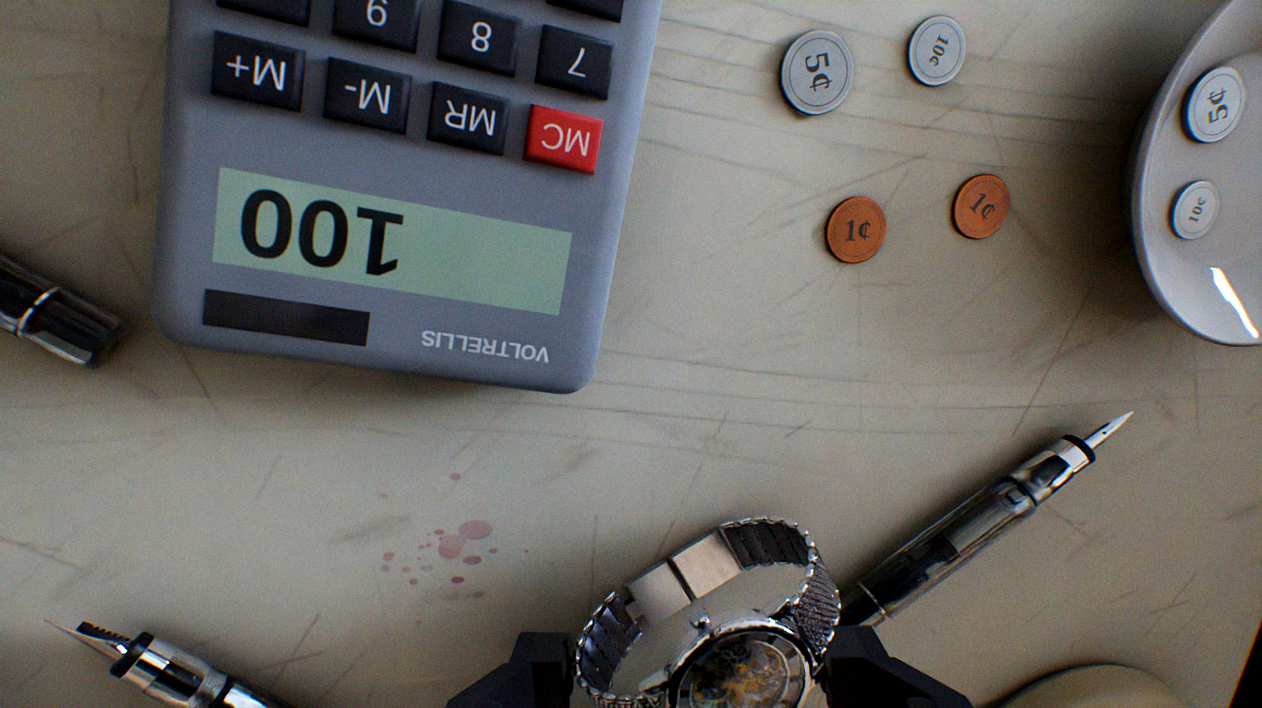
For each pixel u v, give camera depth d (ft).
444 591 0.631
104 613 0.571
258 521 0.578
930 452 0.706
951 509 0.732
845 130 0.595
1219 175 0.659
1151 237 0.636
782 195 0.599
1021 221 0.656
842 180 0.607
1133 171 0.586
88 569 0.559
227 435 0.554
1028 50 0.612
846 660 0.546
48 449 0.528
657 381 0.620
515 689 0.556
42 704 0.580
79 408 0.525
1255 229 0.686
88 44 0.467
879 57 0.585
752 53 0.561
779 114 0.579
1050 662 0.827
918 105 0.603
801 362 0.646
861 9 0.570
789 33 0.563
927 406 0.690
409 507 0.602
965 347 0.681
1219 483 0.807
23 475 0.530
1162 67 0.645
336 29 0.443
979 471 0.726
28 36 0.459
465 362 0.513
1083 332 0.707
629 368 0.611
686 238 0.591
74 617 0.567
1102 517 0.782
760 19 0.555
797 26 0.563
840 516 0.703
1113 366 0.727
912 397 0.683
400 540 0.609
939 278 0.654
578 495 0.634
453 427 0.592
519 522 0.629
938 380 0.684
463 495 0.610
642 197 0.573
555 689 0.575
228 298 0.467
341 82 0.449
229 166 0.452
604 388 0.611
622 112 0.501
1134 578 0.819
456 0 0.461
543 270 0.511
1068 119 0.638
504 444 0.605
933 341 0.671
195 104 0.441
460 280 0.499
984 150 0.628
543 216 0.504
